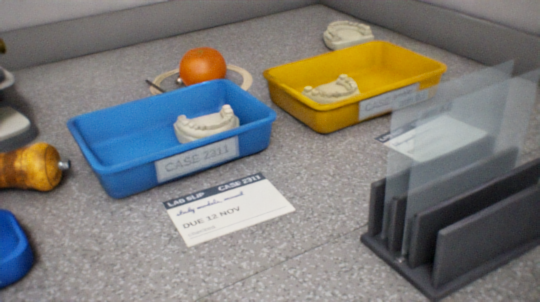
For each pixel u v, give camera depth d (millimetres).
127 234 489
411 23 881
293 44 891
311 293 417
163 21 934
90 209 524
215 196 531
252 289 424
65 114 706
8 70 841
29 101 747
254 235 480
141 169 526
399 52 736
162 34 943
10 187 564
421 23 862
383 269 436
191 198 530
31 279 445
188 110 664
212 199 527
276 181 551
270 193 531
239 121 652
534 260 437
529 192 414
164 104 645
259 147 593
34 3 829
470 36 787
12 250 470
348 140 615
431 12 837
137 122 636
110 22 889
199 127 601
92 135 615
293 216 500
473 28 779
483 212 395
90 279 442
